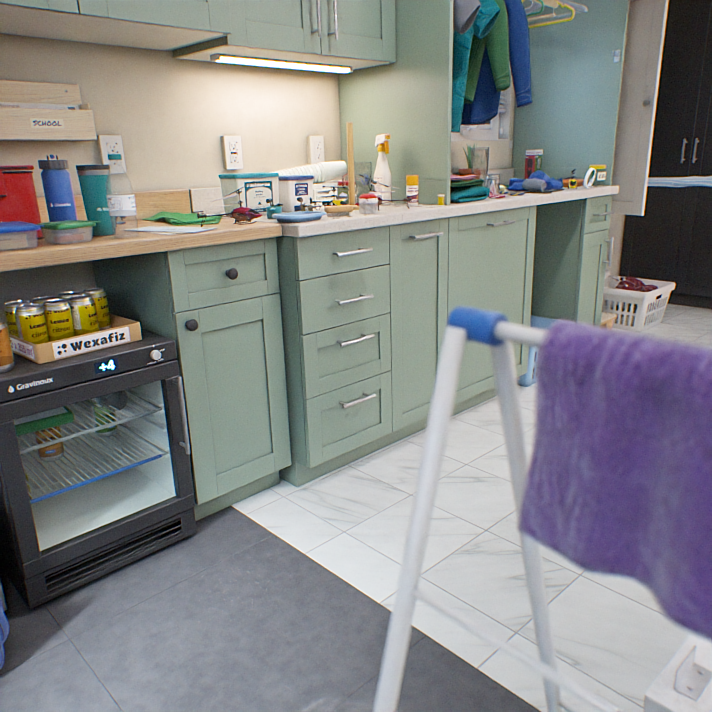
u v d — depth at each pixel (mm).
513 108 3493
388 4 2315
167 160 2201
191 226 1904
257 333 1970
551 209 3196
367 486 2217
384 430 2364
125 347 1694
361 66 2466
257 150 2438
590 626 1545
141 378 1706
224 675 1432
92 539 1703
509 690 1370
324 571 1773
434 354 2494
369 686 1389
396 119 2459
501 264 2687
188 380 1826
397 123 2460
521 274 2808
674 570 365
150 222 2060
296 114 2528
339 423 2203
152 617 1619
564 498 417
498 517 2008
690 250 4402
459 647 1490
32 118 1824
